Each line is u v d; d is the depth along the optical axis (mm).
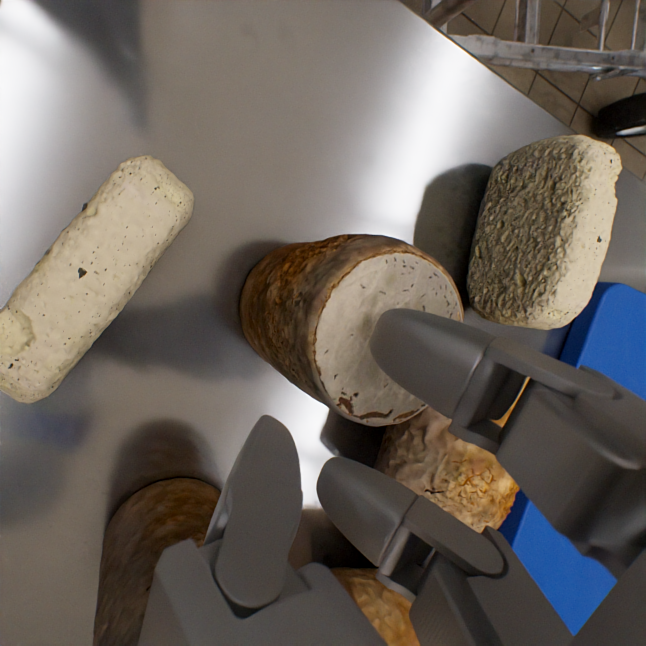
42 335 136
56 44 183
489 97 256
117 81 192
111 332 207
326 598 66
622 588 65
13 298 135
